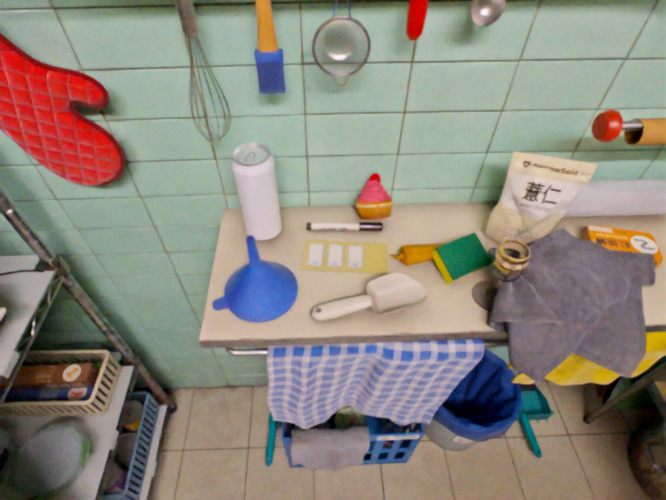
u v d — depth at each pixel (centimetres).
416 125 64.4
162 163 68.3
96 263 87.7
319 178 72.0
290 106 61.2
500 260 54.8
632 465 121.4
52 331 108.8
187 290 96.4
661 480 111.4
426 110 62.5
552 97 61.4
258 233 68.8
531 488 119.5
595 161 71.0
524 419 127.6
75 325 106.8
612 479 120.9
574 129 65.8
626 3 51.6
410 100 61.1
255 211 64.9
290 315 60.8
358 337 58.7
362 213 70.4
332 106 61.5
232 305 60.5
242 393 139.3
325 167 70.2
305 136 65.6
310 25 52.5
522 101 61.7
